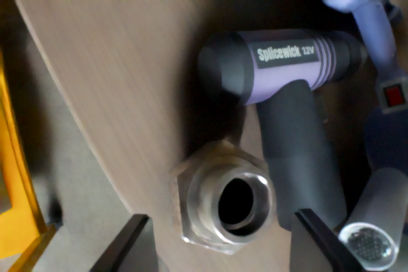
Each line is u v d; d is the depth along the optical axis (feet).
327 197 0.531
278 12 0.742
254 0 0.708
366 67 0.917
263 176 0.426
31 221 2.178
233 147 0.479
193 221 0.438
